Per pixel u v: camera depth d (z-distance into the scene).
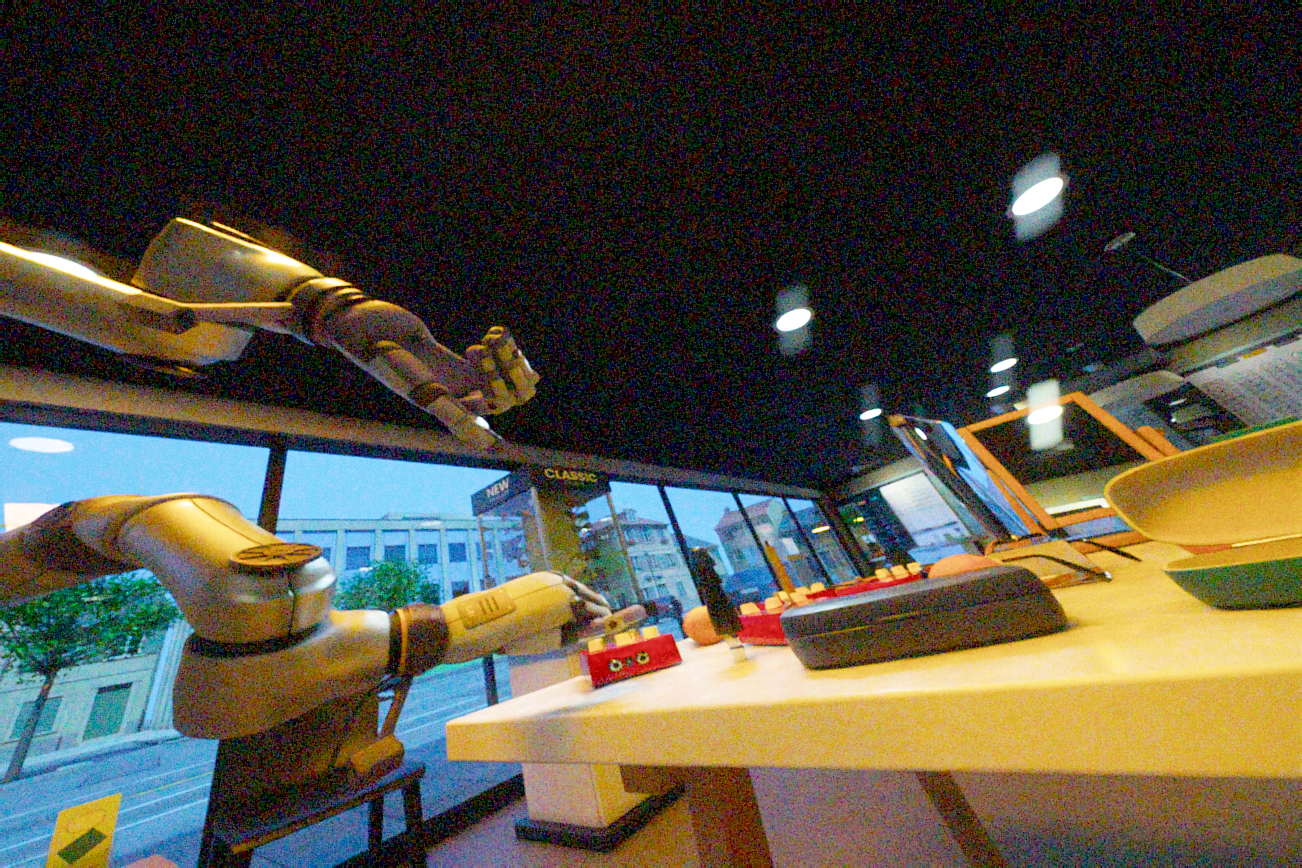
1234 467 0.261
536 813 1.590
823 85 1.318
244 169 1.197
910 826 1.126
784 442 4.725
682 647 0.604
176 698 0.243
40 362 1.650
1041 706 0.172
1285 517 0.243
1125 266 2.739
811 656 0.280
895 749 0.198
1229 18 1.394
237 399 2.092
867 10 1.162
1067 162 1.820
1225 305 2.061
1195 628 0.194
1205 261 2.907
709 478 5.148
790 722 0.228
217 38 0.951
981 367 3.864
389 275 1.622
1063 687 0.170
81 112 1.016
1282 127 1.898
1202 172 2.062
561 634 0.353
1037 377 4.496
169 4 0.891
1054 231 2.244
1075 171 1.878
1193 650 0.169
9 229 1.210
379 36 1.004
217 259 0.285
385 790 1.215
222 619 0.242
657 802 1.527
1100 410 0.692
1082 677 0.169
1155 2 1.300
